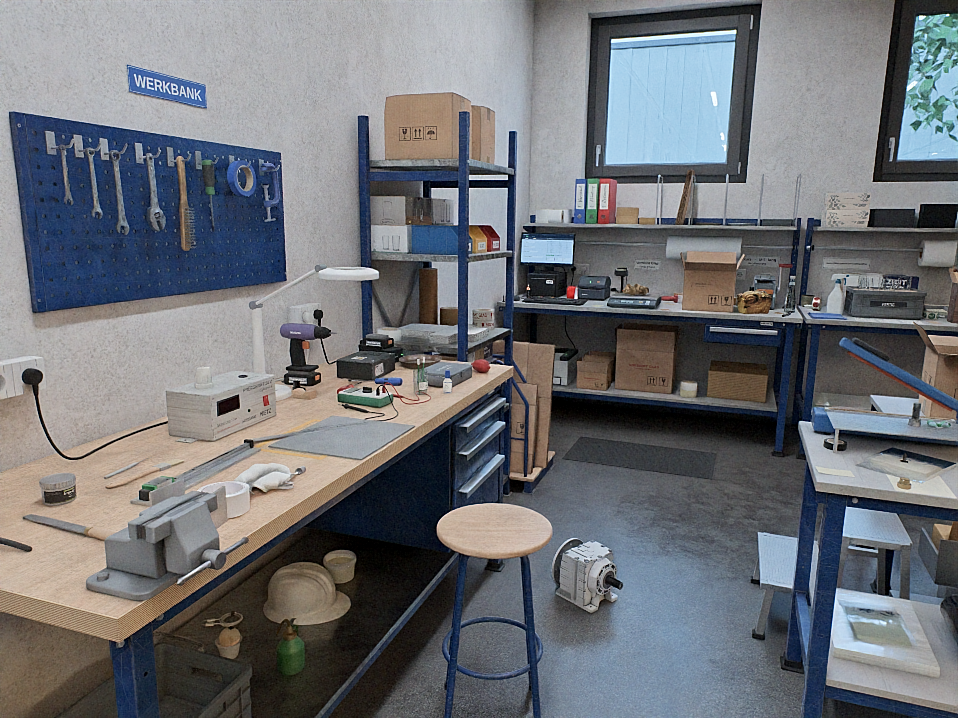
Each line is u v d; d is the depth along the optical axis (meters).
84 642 1.920
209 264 2.226
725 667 2.381
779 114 4.898
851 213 4.570
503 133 4.872
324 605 2.285
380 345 2.910
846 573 3.032
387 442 1.885
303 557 2.684
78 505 1.468
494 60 4.589
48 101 1.699
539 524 2.016
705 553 3.192
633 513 3.615
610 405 5.668
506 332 3.571
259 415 2.058
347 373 2.623
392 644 2.481
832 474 1.801
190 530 1.136
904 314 4.318
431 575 2.561
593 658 2.418
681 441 4.806
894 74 4.732
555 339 5.733
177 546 1.119
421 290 3.642
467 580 2.924
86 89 1.793
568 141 5.413
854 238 4.881
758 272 5.126
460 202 2.910
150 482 1.501
